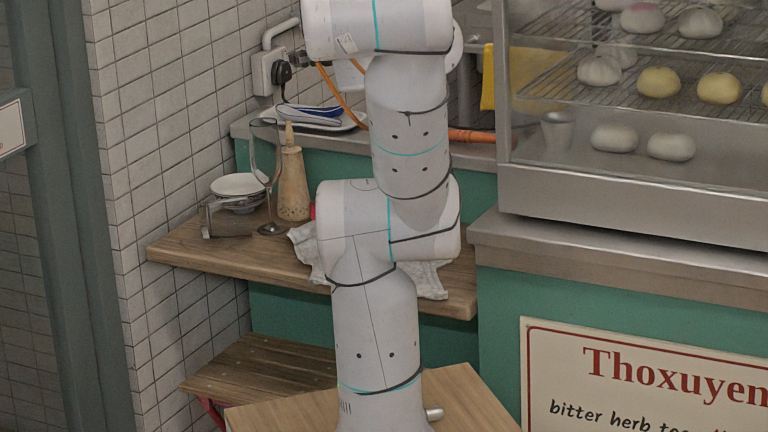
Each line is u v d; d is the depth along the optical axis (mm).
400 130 1950
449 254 2151
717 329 2368
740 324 2345
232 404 2957
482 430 2337
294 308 3160
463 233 2829
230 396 2927
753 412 2382
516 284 2520
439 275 2665
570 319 2494
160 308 2955
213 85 3011
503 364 2591
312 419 2398
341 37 1840
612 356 2473
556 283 2482
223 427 3079
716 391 2401
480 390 2454
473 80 4089
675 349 2411
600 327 2471
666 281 2380
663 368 2434
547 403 2568
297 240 2796
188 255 2810
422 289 2577
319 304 3123
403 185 2040
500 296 2544
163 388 3000
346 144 2928
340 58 1875
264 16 3139
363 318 2179
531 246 2450
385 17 1833
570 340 2501
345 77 2245
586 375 2510
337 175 2984
